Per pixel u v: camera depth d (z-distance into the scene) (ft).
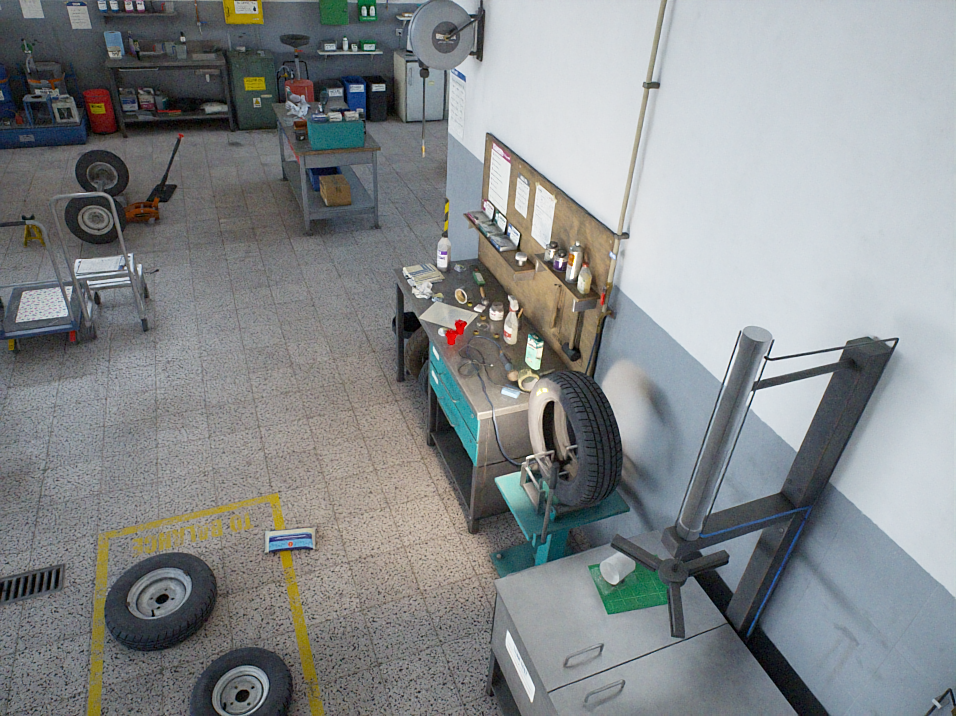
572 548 12.055
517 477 10.477
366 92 31.728
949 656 5.895
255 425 14.128
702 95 7.622
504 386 10.949
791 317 6.953
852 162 5.997
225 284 18.758
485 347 11.985
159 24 27.843
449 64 12.767
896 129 5.564
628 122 9.011
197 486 12.639
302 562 11.417
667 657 7.732
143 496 12.349
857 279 6.150
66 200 22.566
